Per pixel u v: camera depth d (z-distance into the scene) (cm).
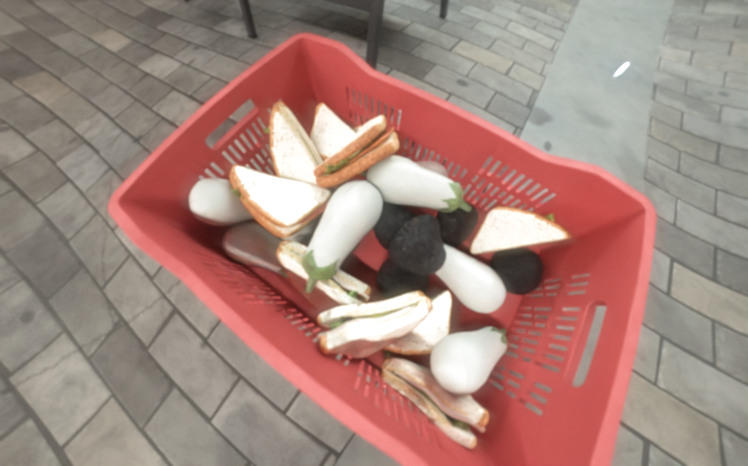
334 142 34.2
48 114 56.2
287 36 65.0
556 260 32.9
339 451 30.8
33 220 43.9
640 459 29.1
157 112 55.2
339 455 30.7
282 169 31.7
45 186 47.3
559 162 24.5
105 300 37.9
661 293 37.7
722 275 38.9
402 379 29.1
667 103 57.0
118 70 63.1
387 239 32.7
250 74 27.4
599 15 74.6
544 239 29.7
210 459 29.8
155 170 23.5
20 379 33.1
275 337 20.9
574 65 61.7
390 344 31.1
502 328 34.2
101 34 71.4
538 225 30.4
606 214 25.1
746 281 38.5
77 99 58.4
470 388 22.9
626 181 46.5
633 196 21.1
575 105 54.8
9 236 42.6
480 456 22.3
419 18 68.7
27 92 59.8
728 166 48.7
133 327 36.2
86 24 73.5
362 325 25.8
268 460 30.0
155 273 39.9
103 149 51.3
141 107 56.1
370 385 25.0
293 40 29.9
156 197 25.3
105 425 30.9
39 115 56.0
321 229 26.6
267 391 33.4
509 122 52.1
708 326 35.6
